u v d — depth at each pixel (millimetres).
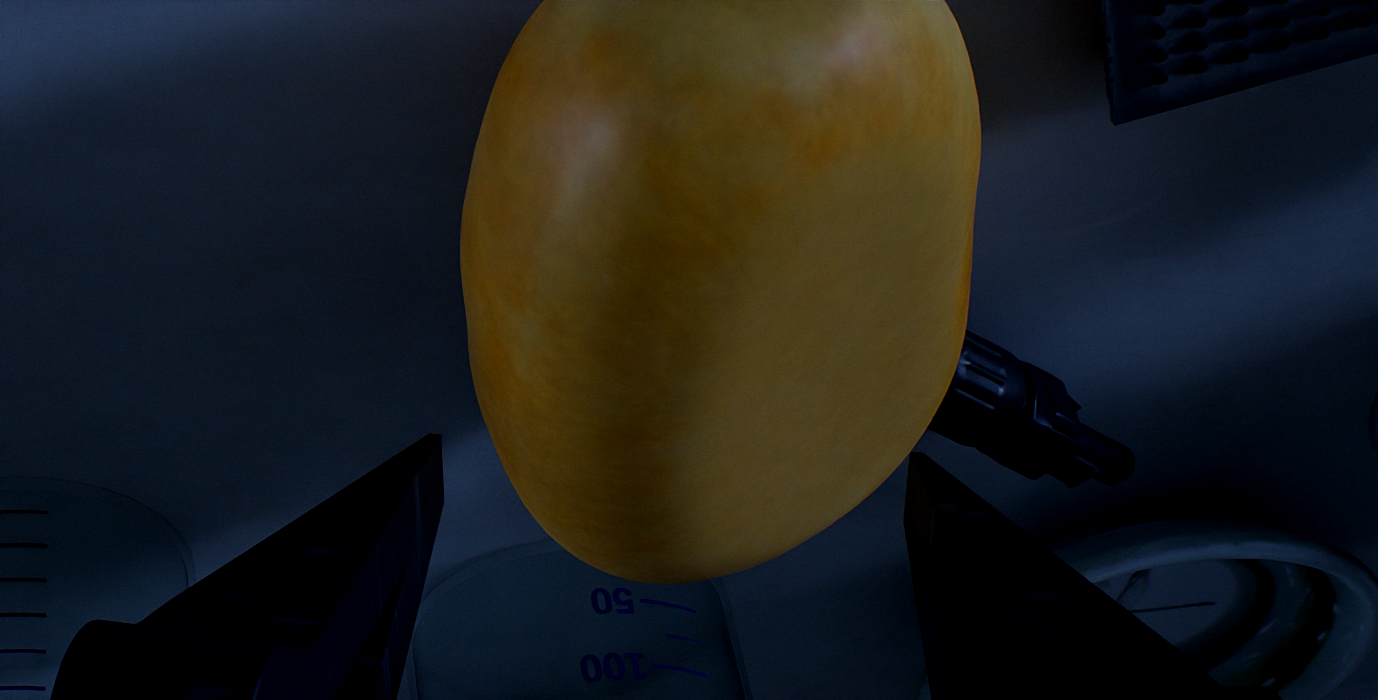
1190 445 418
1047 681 198
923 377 313
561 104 264
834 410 303
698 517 304
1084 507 433
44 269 348
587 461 291
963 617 220
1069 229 363
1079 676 199
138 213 340
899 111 262
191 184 335
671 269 262
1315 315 388
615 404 279
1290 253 373
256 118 325
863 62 256
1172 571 439
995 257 367
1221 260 373
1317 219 366
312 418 387
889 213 272
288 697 201
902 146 264
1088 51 329
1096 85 335
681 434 284
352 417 387
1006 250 366
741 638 463
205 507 406
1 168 329
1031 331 385
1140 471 424
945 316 304
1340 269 378
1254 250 372
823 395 298
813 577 445
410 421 390
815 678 480
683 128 254
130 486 398
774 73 253
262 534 415
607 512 301
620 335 270
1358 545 454
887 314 291
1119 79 318
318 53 316
